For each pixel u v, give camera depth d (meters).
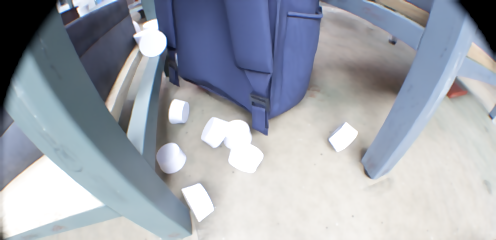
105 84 0.174
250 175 0.304
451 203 0.253
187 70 0.335
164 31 0.267
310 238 0.249
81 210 0.124
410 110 0.166
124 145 0.123
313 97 0.400
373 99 0.402
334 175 0.298
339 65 0.487
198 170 0.312
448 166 0.296
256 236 0.254
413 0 0.117
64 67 0.054
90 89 0.081
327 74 0.455
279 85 0.263
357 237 0.245
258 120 0.286
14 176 0.124
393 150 0.214
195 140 0.346
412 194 0.271
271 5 0.164
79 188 0.117
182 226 0.213
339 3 0.191
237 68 0.252
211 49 0.256
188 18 0.232
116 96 0.182
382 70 0.490
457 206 0.247
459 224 0.228
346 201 0.274
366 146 0.327
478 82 0.651
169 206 0.190
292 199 0.280
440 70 0.107
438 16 0.076
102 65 0.164
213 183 0.299
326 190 0.285
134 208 0.147
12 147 0.098
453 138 0.341
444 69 0.102
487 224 0.210
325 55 0.521
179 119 0.345
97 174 0.100
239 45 0.202
